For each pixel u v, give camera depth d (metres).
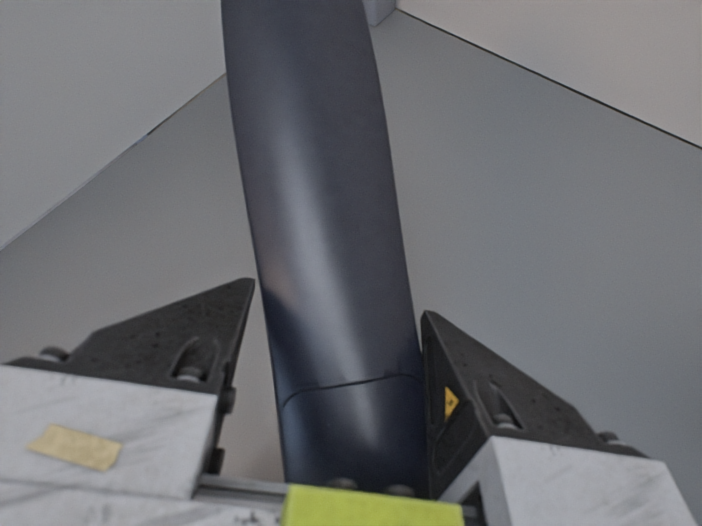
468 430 0.115
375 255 0.151
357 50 0.164
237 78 0.161
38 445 0.079
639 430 0.225
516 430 0.108
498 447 0.100
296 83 0.158
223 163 0.314
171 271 0.278
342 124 0.158
